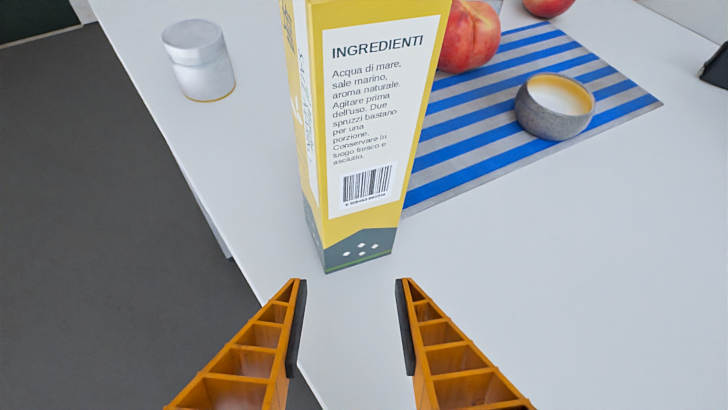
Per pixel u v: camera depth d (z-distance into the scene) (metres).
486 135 0.417
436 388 0.082
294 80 0.199
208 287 1.111
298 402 0.953
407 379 0.267
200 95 0.410
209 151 0.377
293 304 0.104
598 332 0.298
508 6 0.607
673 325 0.306
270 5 0.552
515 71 0.494
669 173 0.410
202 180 0.356
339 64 0.154
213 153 0.376
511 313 0.302
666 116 0.470
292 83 0.208
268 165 0.373
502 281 0.318
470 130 0.420
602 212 0.370
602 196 0.383
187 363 0.986
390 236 0.297
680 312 0.313
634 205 0.379
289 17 0.168
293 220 0.338
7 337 0.984
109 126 1.457
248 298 1.101
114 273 1.113
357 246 0.289
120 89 1.585
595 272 0.330
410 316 0.101
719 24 0.582
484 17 0.425
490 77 0.481
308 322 0.286
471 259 0.328
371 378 0.266
